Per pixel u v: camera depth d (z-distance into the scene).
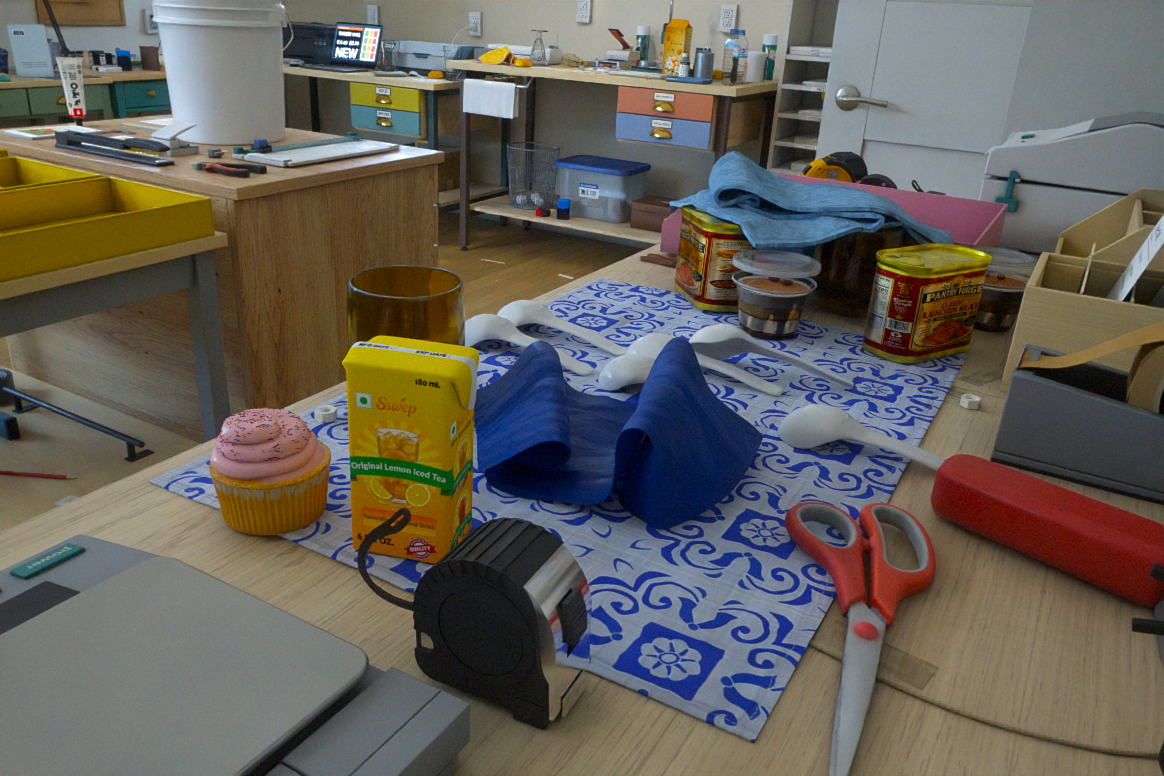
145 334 2.064
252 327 1.893
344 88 5.387
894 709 0.382
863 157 2.456
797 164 3.870
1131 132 1.046
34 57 3.805
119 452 1.927
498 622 0.351
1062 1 1.254
